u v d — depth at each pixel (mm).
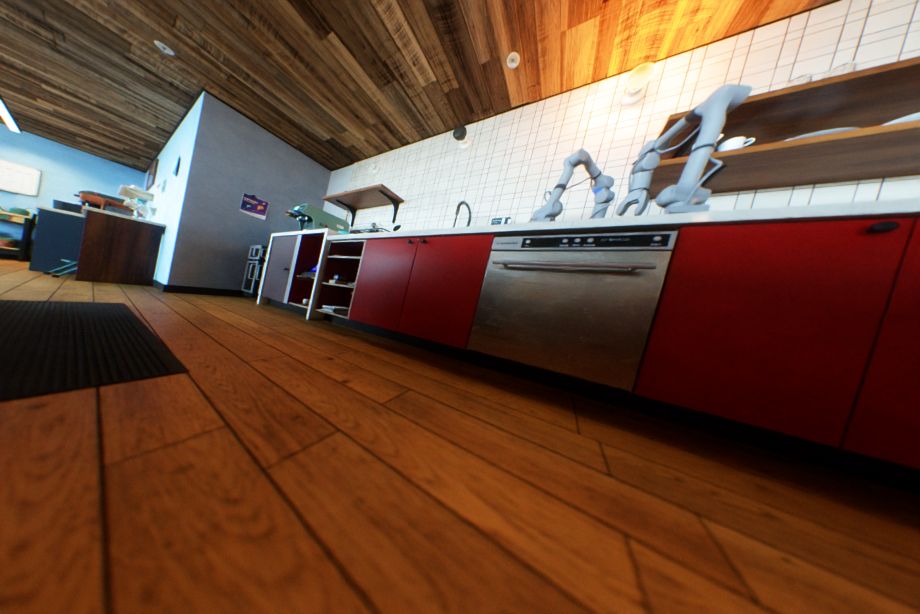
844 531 320
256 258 2085
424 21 1118
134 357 553
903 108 722
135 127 2380
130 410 366
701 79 1055
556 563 227
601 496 322
